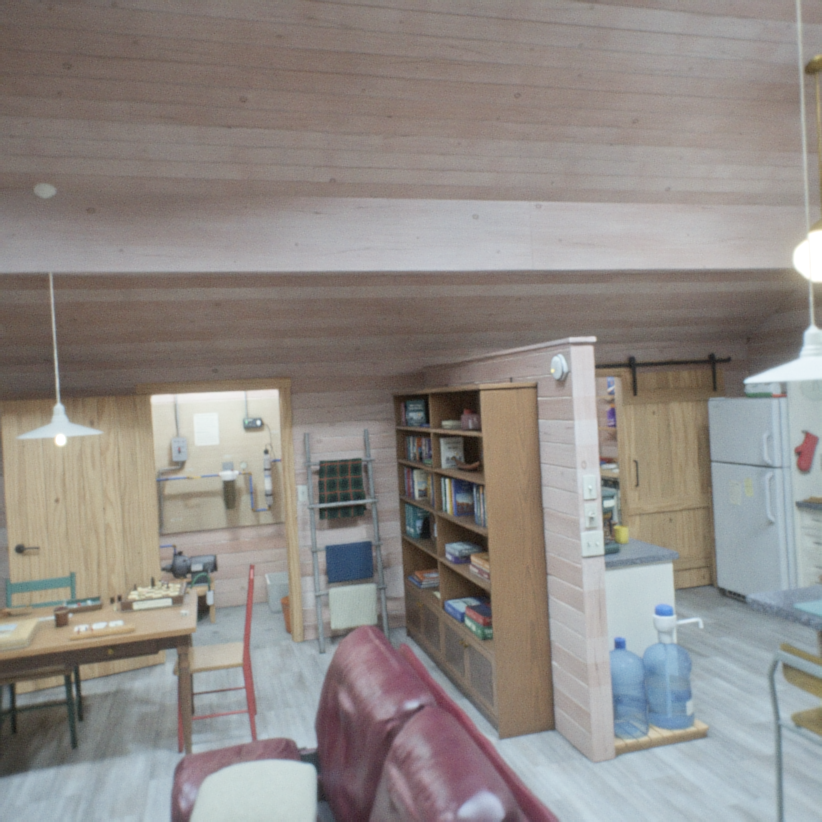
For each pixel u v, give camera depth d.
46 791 3.745
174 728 4.387
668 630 3.942
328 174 4.309
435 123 4.133
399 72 3.810
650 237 5.060
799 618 2.356
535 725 4.058
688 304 6.279
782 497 5.731
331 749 2.621
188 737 3.873
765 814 3.211
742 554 6.130
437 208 4.649
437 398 4.903
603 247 4.963
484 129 4.234
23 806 3.616
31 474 5.110
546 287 5.684
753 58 4.158
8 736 4.419
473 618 4.389
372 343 5.908
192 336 5.400
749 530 6.035
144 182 4.118
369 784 2.233
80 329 5.103
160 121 3.802
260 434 7.056
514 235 4.789
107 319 5.064
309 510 5.736
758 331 6.859
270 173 4.224
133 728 4.421
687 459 6.767
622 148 4.565
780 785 2.453
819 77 4.371
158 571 5.495
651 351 6.726
